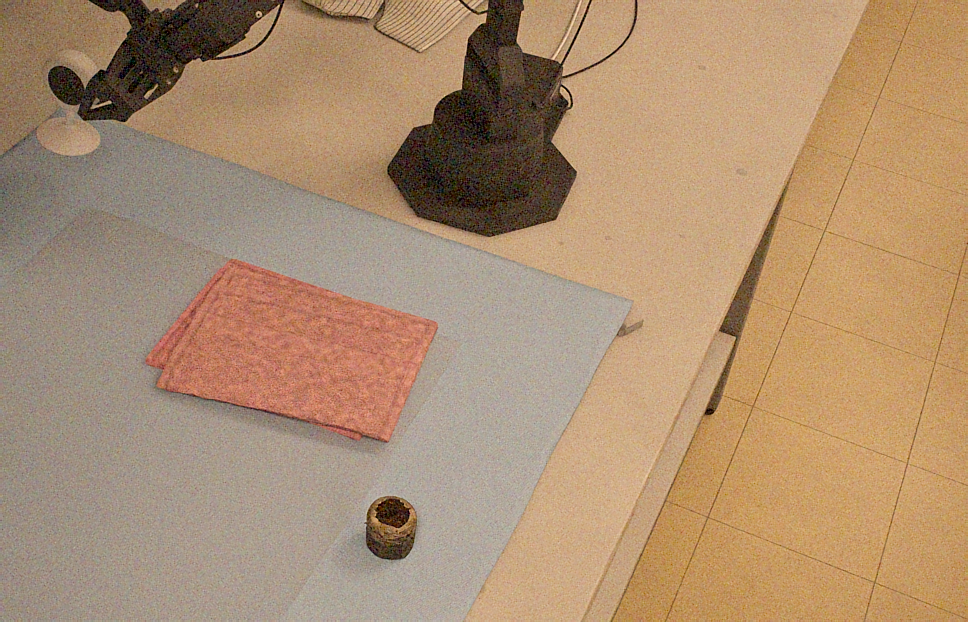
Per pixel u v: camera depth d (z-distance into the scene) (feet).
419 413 4.215
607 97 5.584
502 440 4.159
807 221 9.866
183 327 4.365
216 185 4.935
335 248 4.743
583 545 3.908
